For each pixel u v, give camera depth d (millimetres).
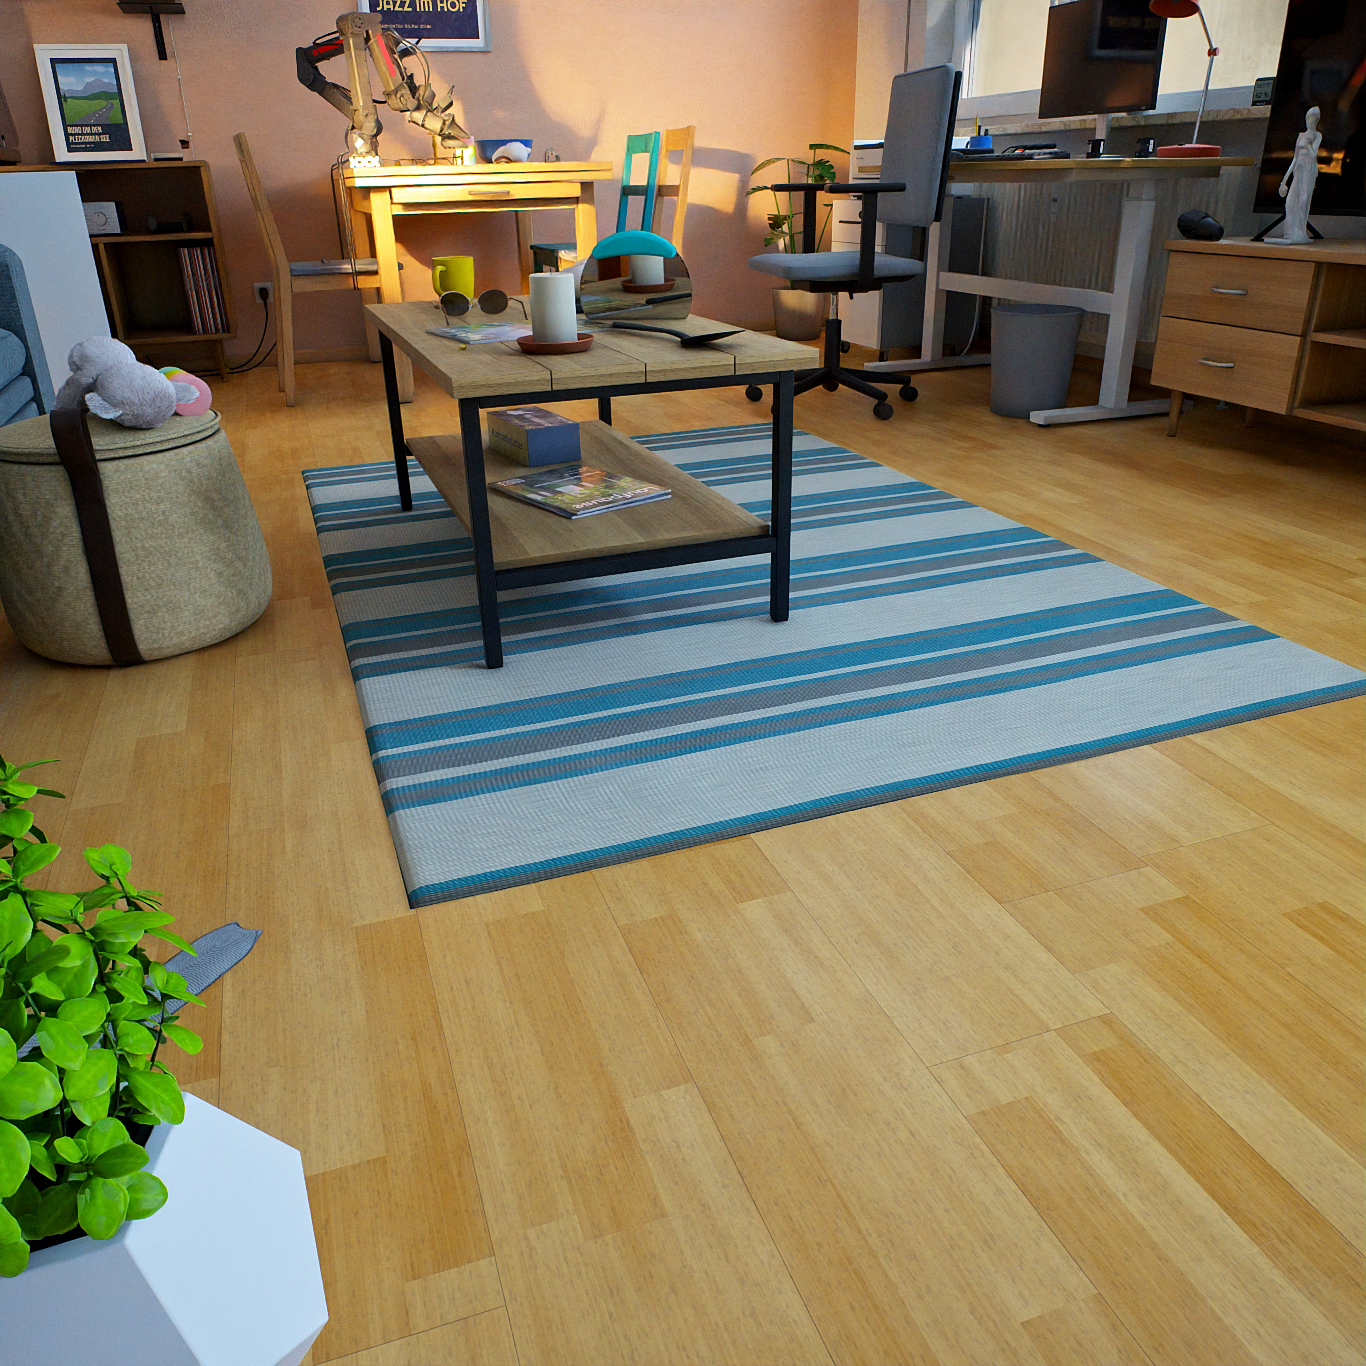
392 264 3637
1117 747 1442
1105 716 1515
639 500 1938
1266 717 1519
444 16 4410
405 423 3512
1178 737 1472
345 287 3750
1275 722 1505
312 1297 645
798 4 4843
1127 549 2198
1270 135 2802
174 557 1719
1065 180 2991
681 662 1716
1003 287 3699
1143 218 3059
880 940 1098
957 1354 710
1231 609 1891
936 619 1857
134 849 1279
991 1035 973
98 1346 535
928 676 1648
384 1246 792
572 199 3751
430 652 1776
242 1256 610
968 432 3207
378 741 1497
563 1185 838
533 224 4845
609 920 1138
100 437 1654
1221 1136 864
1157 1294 744
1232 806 1310
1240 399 2786
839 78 5028
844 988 1035
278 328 4013
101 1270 538
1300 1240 778
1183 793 1340
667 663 1714
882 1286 755
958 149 3737
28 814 589
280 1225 650
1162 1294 743
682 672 1682
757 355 1608
